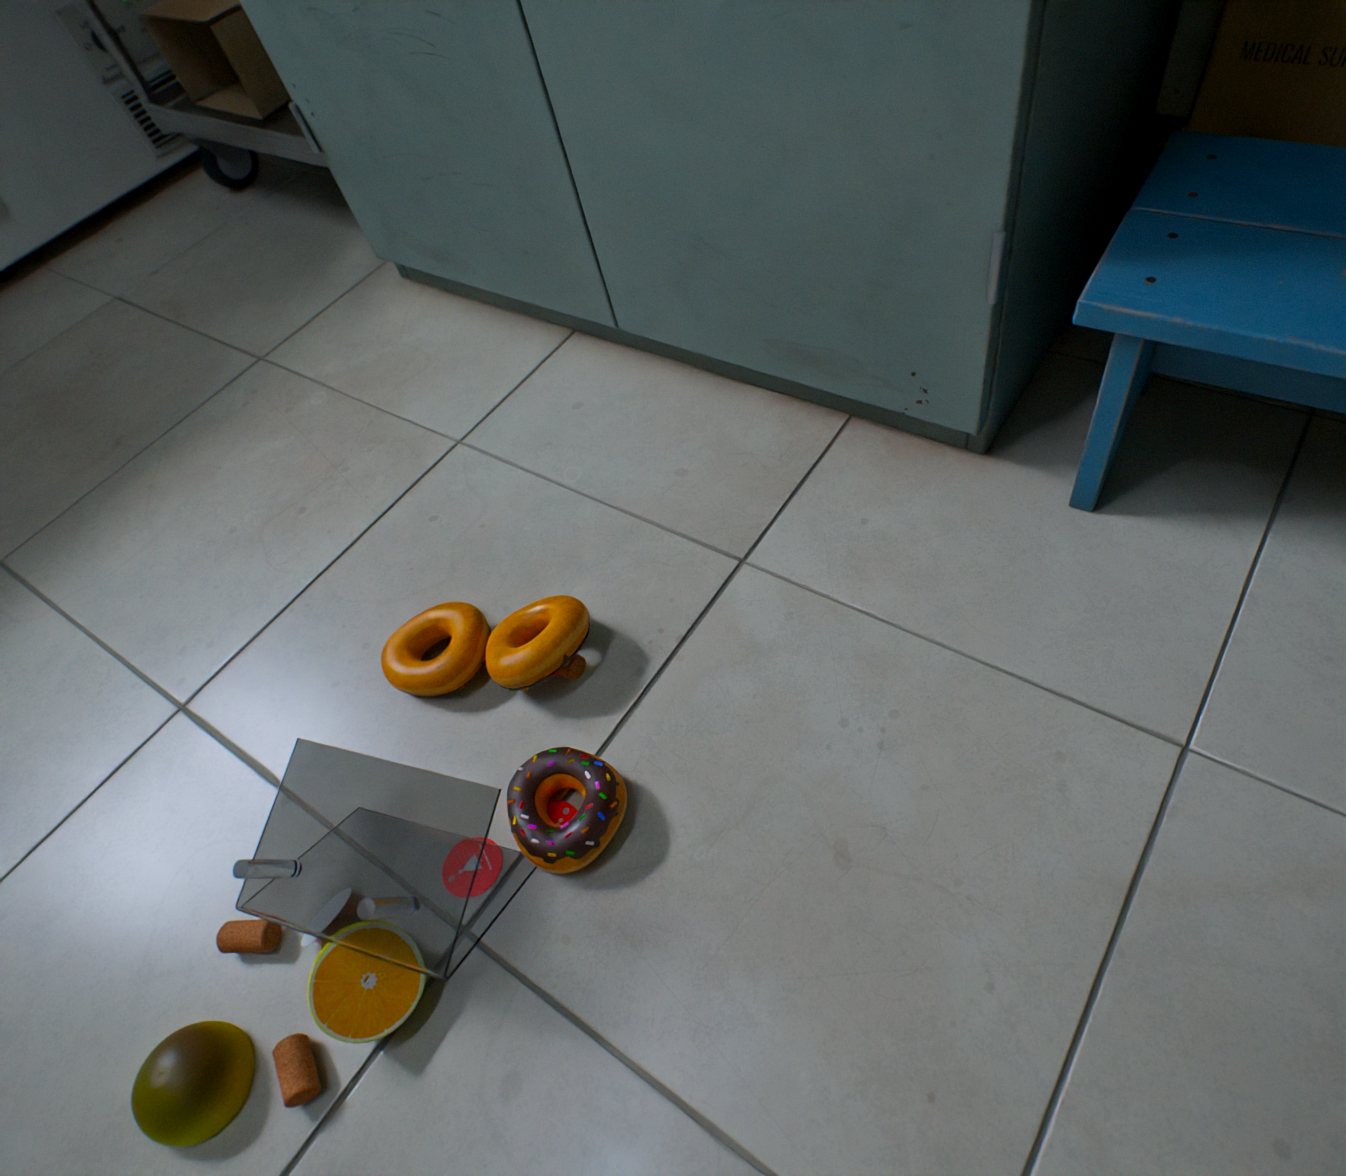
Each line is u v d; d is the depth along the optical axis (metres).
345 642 0.829
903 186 0.645
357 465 0.991
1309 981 0.532
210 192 1.522
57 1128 0.600
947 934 0.582
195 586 0.912
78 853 0.734
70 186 1.430
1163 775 0.624
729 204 0.754
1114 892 0.581
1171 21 0.819
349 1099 0.581
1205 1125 0.497
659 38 0.668
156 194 1.555
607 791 0.647
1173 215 0.657
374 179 1.043
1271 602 0.694
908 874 0.610
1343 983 0.528
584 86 0.747
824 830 0.640
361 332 1.162
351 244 1.318
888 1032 0.552
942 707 0.685
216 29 1.186
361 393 1.076
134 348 1.235
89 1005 0.650
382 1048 0.600
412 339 1.131
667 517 0.860
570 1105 0.557
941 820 0.630
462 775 0.719
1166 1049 0.523
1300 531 0.730
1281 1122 0.492
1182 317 0.583
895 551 0.787
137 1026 0.635
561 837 0.629
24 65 1.325
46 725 0.827
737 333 0.877
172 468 1.045
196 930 0.673
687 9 0.636
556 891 0.645
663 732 0.712
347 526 0.930
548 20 0.716
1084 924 0.572
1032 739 0.656
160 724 0.805
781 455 0.887
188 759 0.775
